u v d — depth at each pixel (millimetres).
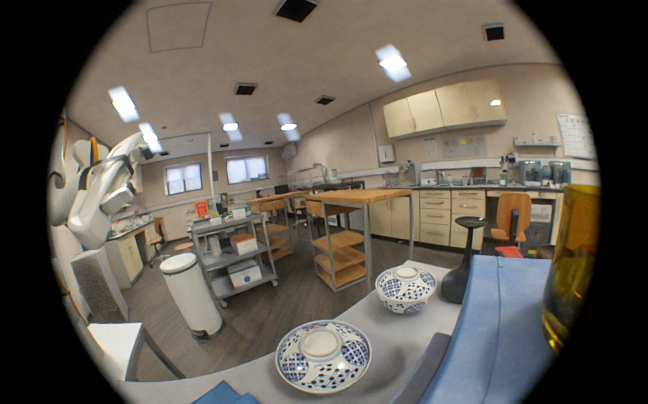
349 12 861
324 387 106
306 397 124
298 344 157
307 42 1295
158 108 1476
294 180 6162
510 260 98
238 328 1112
